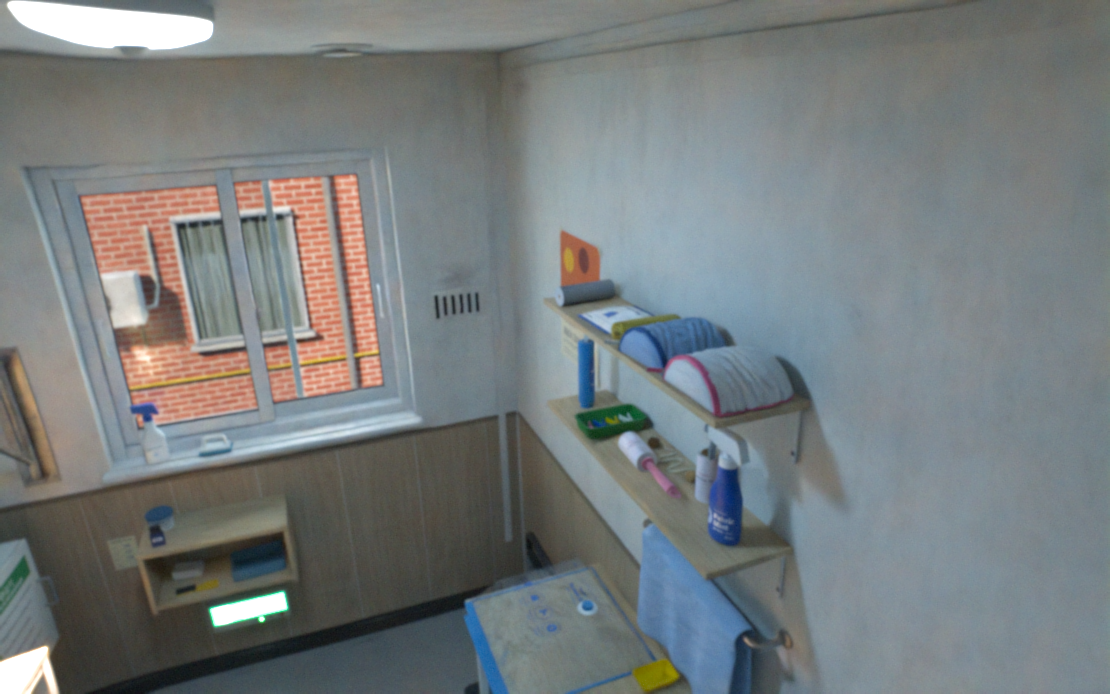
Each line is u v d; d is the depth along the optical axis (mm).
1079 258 721
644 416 1725
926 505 966
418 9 1197
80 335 2281
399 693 2689
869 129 962
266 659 2852
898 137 917
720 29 1242
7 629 2026
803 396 1182
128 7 922
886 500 1037
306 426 2677
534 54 2104
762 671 1432
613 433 1700
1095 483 742
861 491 1085
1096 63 689
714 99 1293
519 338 2743
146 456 2414
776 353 1233
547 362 2456
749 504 1387
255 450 2523
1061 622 804
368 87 2314
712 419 1111
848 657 1168
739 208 1271
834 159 1034
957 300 871
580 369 1821
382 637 2981
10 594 2050
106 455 2374
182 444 2522
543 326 2437
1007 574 856
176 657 2701
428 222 2532
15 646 2058
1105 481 733
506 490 3024
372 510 2818
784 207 1155
